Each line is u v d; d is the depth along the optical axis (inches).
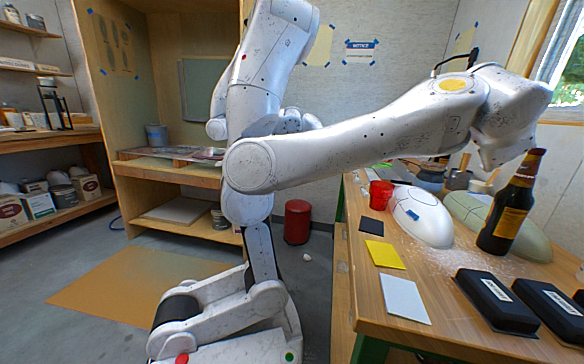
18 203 65.09
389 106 12.30
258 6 12.70
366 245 22.06
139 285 56.89
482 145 14.28
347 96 69.58
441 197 36.91
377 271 18.63
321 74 69.17
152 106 76.49
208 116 75.05
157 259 66.53
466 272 17.11
